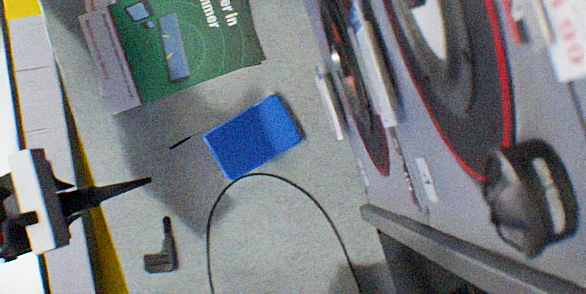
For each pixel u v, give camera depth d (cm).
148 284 118.6
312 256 119.0
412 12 55.6
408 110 67.8
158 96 120.4
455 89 49.4
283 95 120.8
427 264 82.6
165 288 118.6
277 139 118.5
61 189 94.0
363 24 67.1
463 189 57.0
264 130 118.6
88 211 184.6
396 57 65.8
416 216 80.3
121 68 120.7
